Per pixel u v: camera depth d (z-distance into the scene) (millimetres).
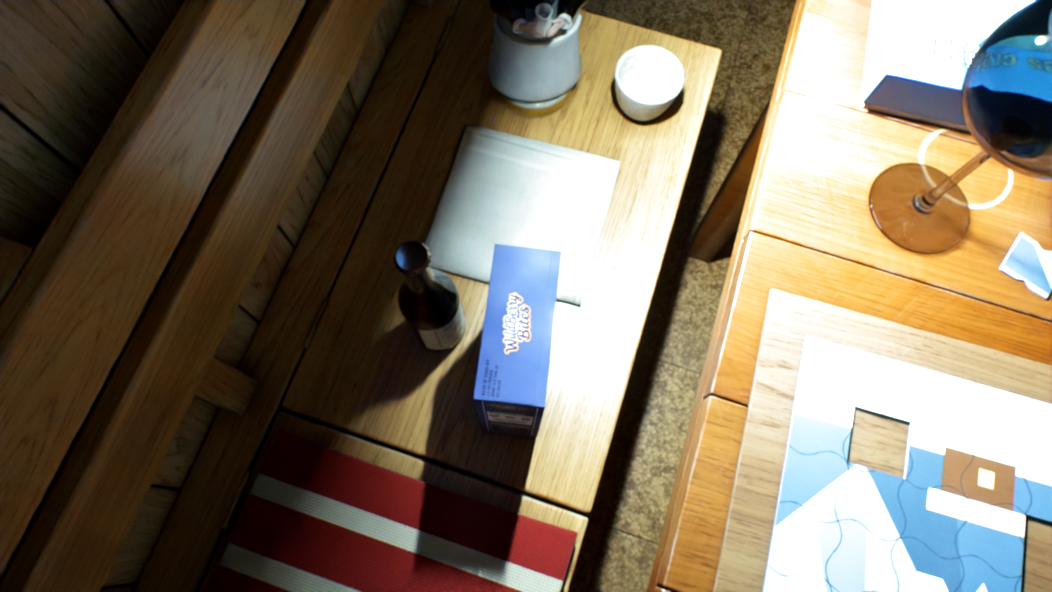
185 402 606
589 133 905
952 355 515
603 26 959
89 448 508
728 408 503
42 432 444
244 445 772
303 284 833
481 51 942
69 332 440
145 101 450
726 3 1541
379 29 894
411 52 940
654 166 891
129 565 704
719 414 502
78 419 474
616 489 1209
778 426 496
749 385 509
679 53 947
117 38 474
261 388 793
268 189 632
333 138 861
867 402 500
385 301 828
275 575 694
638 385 1266
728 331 522
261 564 697
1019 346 522
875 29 587
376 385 796
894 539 471
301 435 777
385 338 814
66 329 436
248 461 767
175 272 552
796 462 486
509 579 700
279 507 715
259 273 782
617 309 830
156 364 545
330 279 835
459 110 913
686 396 1262
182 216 518
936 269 540
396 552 704
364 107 912
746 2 1543
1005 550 470
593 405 793
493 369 600
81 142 471
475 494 760
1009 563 467
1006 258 542
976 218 555
